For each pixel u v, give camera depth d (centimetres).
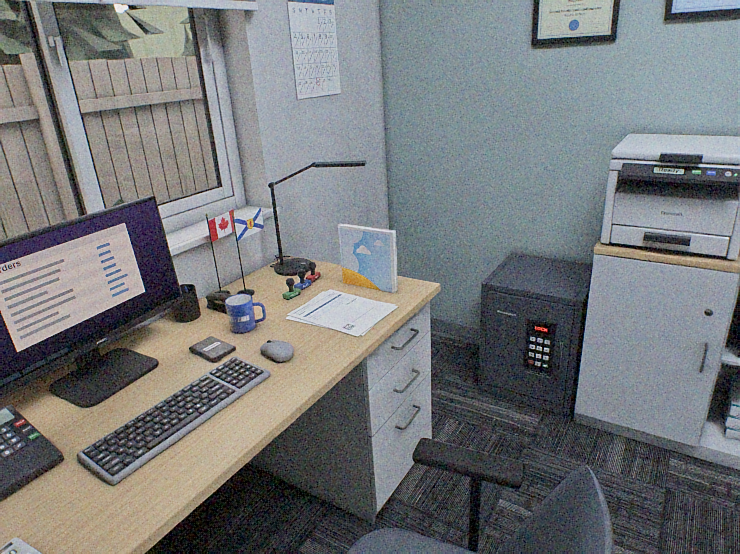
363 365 149.3
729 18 173.9
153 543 88.2
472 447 206.3
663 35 185.9
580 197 222.9
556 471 191.6
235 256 189.9
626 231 178.1
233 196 201.4
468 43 224.9
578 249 231.6
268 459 196.0
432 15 228.8
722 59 179.1
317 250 231.8
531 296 208.9
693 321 174.5
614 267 182.5
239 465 104.0
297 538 171.2
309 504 184.4
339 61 222.6
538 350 214.7
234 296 154.8
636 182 186.4
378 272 172.1
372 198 264.1
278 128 197.8
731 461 186.3
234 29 179.1
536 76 214.7
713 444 190.6
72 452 107.7
